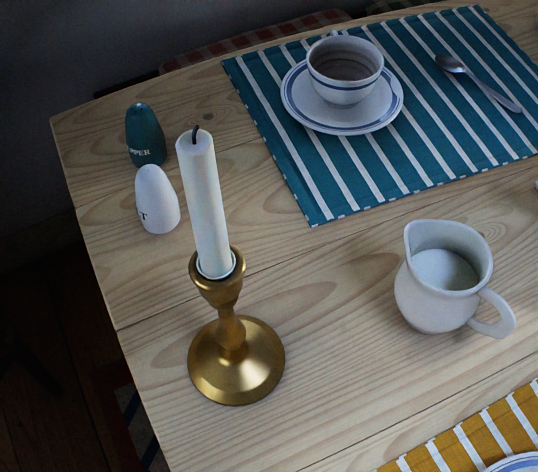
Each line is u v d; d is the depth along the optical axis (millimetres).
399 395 570
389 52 775
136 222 635
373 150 694
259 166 676
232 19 1178
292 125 703
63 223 1415
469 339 599
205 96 722
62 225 1419
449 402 570
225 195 656
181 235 631
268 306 601
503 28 827
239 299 602
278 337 582
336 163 681
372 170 681
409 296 548
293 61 755
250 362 554
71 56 1056
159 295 599
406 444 550
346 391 568
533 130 729
